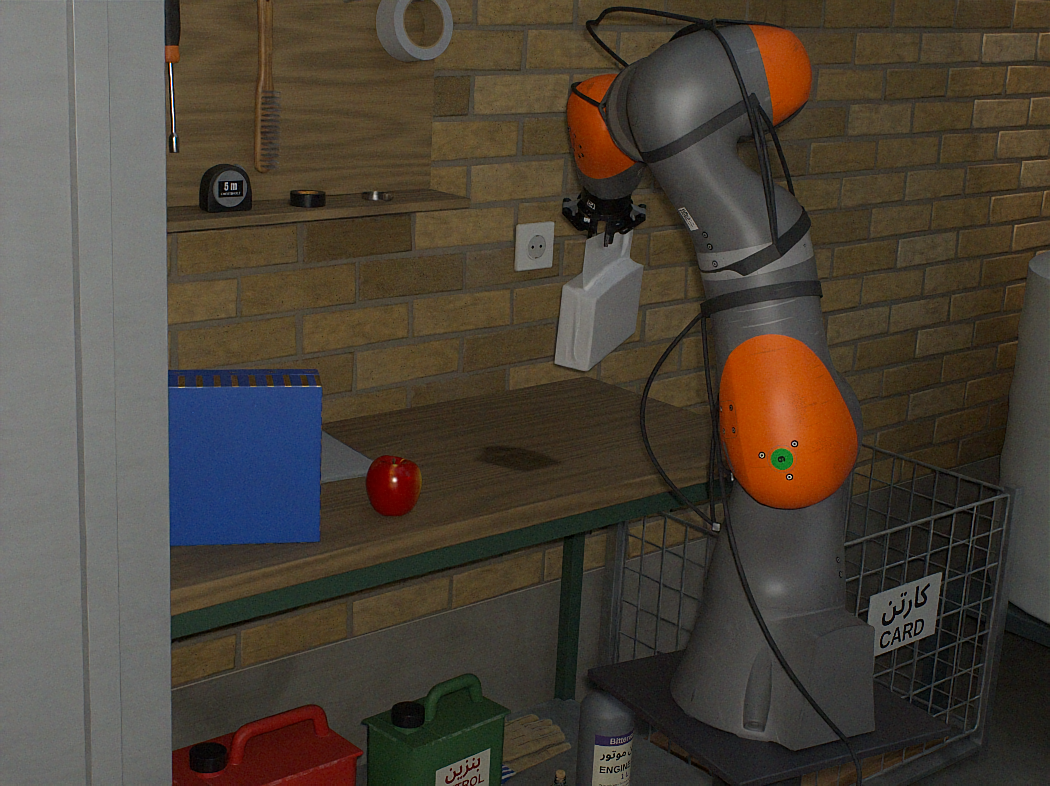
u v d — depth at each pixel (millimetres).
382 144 2620
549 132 2876
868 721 1990
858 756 1954
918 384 3808
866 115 3447
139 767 1351
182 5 2334
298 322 2629
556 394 2936
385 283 2719
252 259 2540
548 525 2420
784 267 1881
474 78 2744
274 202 2490
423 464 2511
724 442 1928
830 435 1870
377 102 2594
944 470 3455
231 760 2361
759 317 1882
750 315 1886
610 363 3117
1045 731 3645
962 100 3661
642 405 2020
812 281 1900
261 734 2453
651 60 1858
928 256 3713
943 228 3726
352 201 2536
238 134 2444
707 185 1859
